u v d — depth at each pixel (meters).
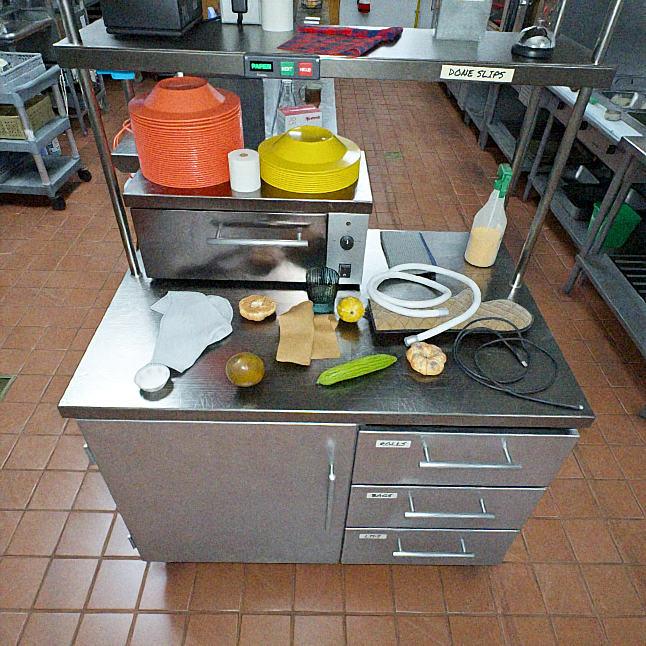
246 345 1.144
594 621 1.545
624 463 1.989
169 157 1.126
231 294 1.287
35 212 3.339
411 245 1.470
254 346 1.143
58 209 3.359
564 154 1.110
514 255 3.138
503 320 1.179
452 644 1.485
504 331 1.175
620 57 3.132
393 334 1.191
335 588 1.592
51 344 2.388
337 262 1.272
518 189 3.869
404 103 5.398
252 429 1.047
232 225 1.200
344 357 1.126
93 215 3.338
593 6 2.949
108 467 1.140
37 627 1.479
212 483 1.187
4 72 2.825
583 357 2.450
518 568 1.659
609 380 2.336
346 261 1.270
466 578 1.629
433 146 4.486
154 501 1.242
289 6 1.091
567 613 1.560
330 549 1.424
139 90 5.423
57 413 2.080
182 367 1.072
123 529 1.713
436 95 5.661
